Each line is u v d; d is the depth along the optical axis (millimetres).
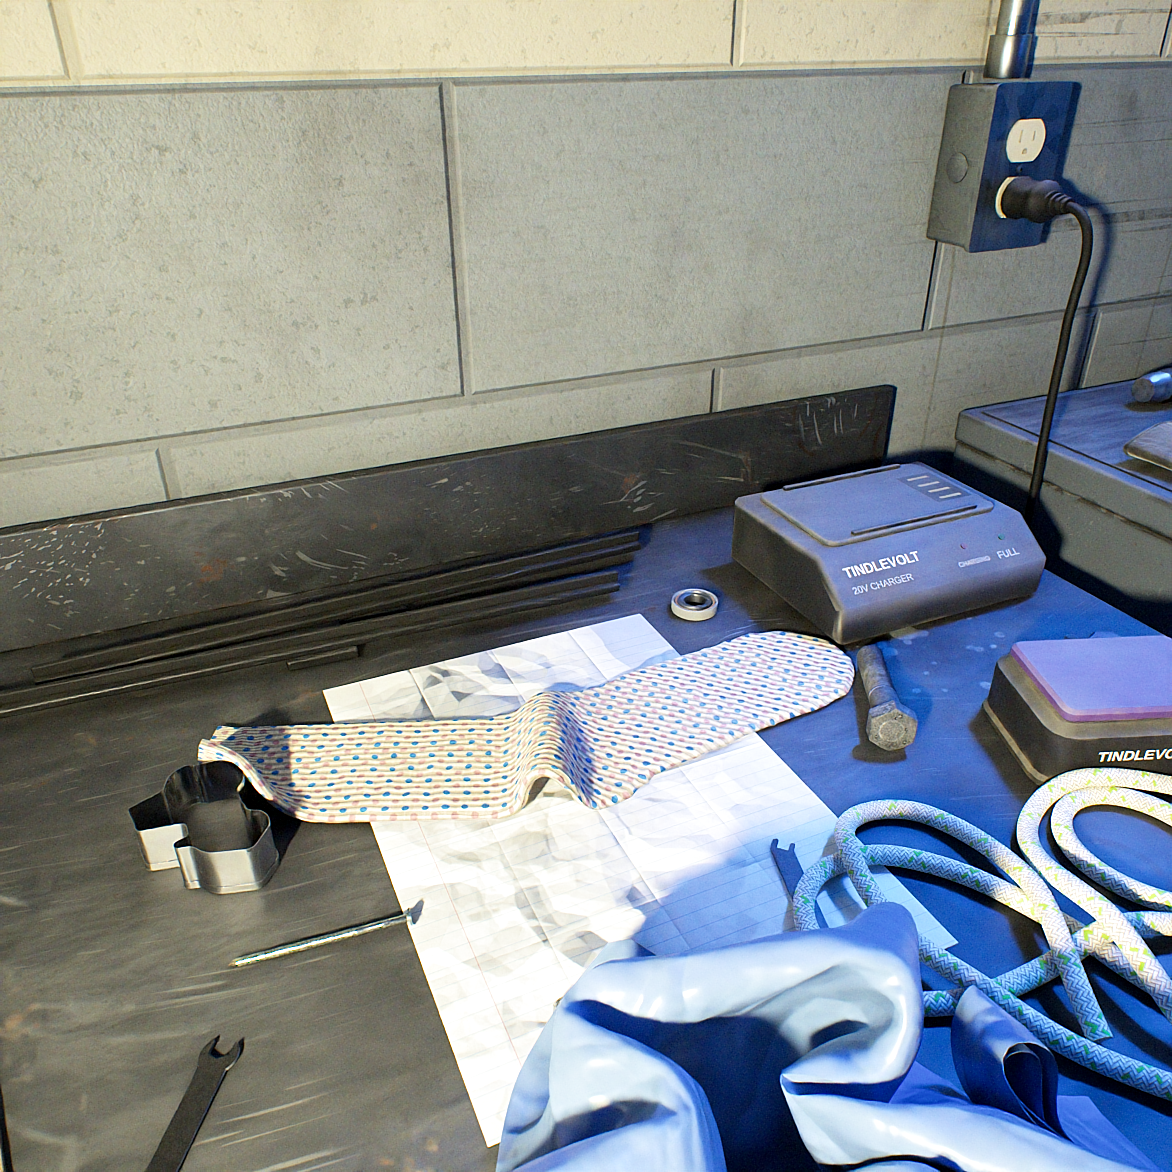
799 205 721
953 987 391
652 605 657
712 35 638
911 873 445
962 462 865
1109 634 595
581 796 470
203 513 623
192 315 588
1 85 502
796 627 631
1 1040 374
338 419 653
